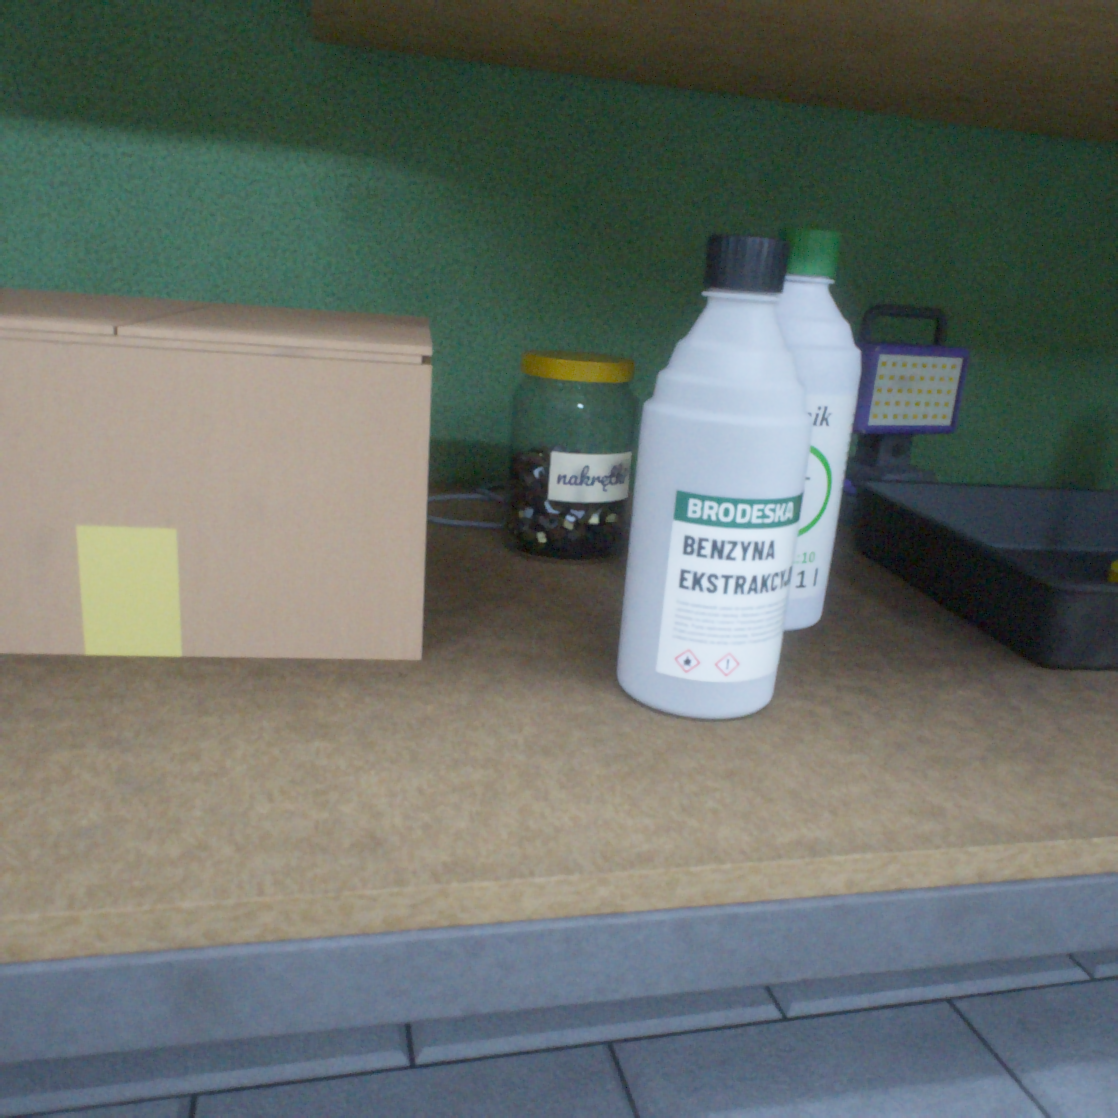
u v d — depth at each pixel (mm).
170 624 513
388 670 521
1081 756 485
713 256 454
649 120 935
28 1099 437
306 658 528
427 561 714
